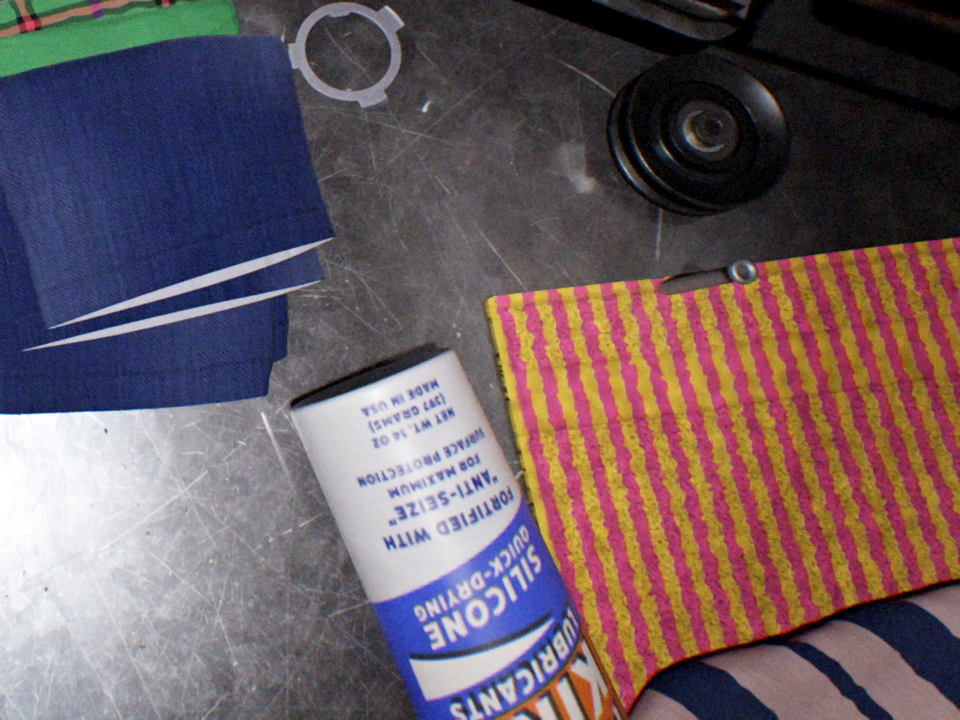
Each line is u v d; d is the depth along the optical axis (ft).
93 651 1.322
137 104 1.407
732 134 1.500
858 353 1.453
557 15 1.619
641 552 1.364
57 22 1.526
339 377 1.437
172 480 1.389
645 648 1.328
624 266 1.497
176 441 1.405
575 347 1.446
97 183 1.396
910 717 1.289
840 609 1.348
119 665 1.318
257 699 1.310
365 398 1.174
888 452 1.412
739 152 1.476
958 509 1.391
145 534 1.367
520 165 1.540
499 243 1.502
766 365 1.445
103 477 1.388
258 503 1.383
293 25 1.602
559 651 1.096
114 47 1.474
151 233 1.394
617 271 1.494
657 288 1.475
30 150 1.387
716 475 1.397
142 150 1.407
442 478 1.139
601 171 1.541
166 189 1.402
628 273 1.493
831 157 1.557
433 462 1.144
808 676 1.274
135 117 1.407
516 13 1.618
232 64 1.445
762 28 1.621
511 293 1.480
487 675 1.089
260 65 1.468
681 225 1.518
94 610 1.337
